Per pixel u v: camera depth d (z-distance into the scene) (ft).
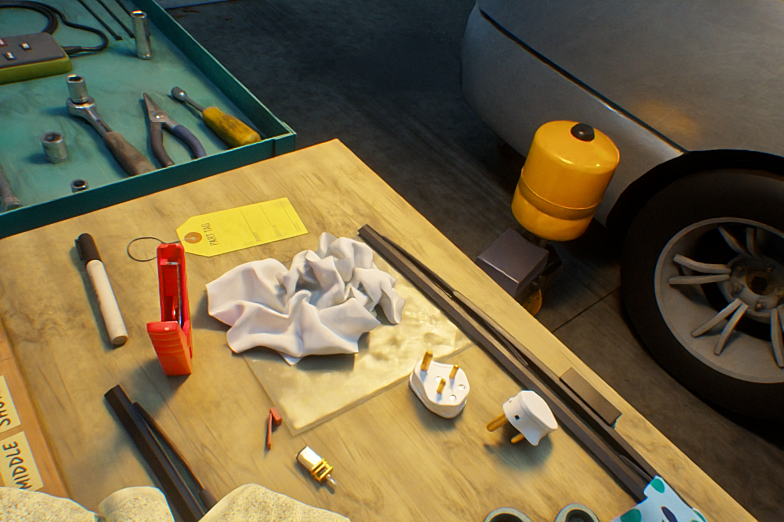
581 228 4.830
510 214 6.936
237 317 1.692
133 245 1.882
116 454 1.410
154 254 1.869
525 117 5.794
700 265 5.138
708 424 5.255
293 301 1.714
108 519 1.116
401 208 2.220
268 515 1.268
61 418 1.451
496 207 6.988
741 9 4.110
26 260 1.773
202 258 1.889
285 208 2.113
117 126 2.519
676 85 4.519
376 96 8.347
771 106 4.072
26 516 1.139
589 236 6.878
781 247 4.931
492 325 1.825
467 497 1.470
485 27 5.981
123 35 3.061
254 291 1.775
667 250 5.150
